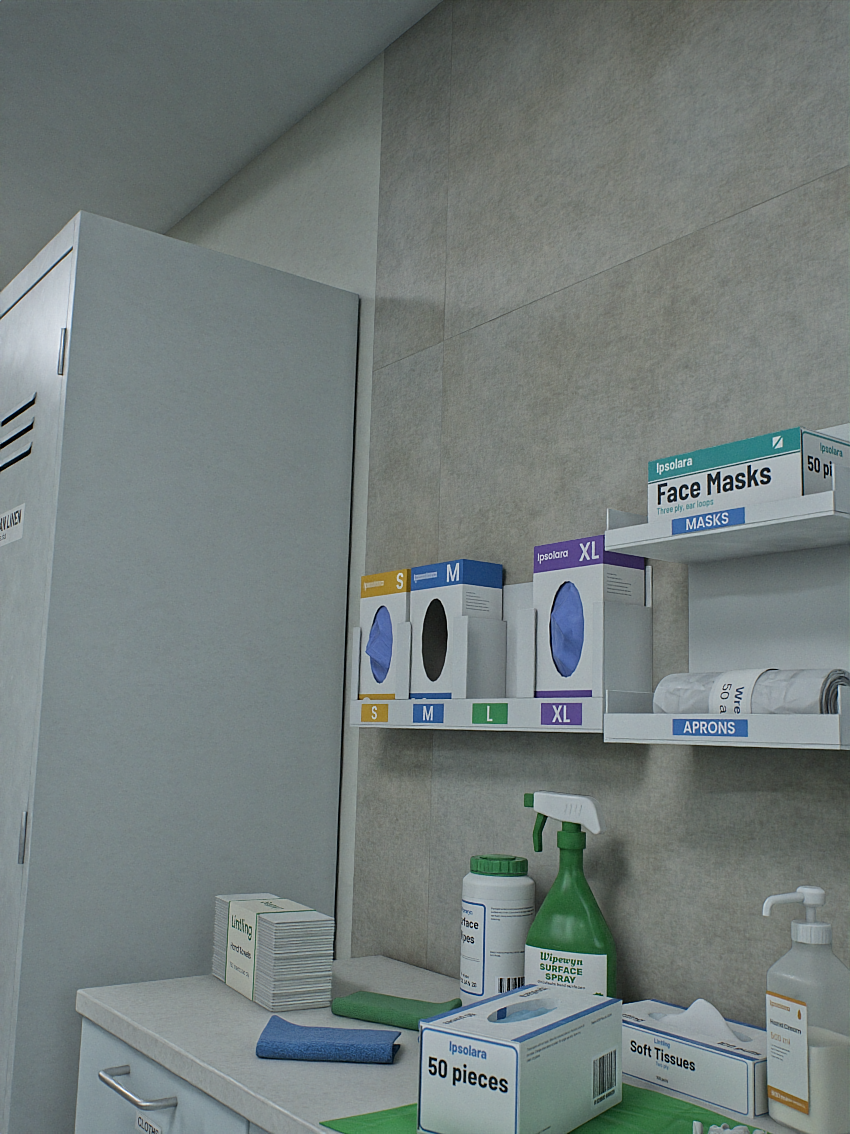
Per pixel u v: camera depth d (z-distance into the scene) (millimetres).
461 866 1552
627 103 1453
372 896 1716
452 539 1653
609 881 1327
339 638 1841
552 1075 920
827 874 1097
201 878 1653
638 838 1298
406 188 1866
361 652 1677
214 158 2375
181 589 1681
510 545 1544
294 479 1820
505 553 1551
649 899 1275
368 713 1630
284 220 2220
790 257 1216
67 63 2046
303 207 2160
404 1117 966
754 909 1160
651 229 1392
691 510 1132
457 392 1684
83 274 1639
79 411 1614
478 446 1628
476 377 1650
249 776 1717
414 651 1568
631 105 1447
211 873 1663
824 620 1128
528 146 1612
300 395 1844
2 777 1646
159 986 1430
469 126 1737
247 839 1704
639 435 1369
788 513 1015
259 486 1780
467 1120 900
